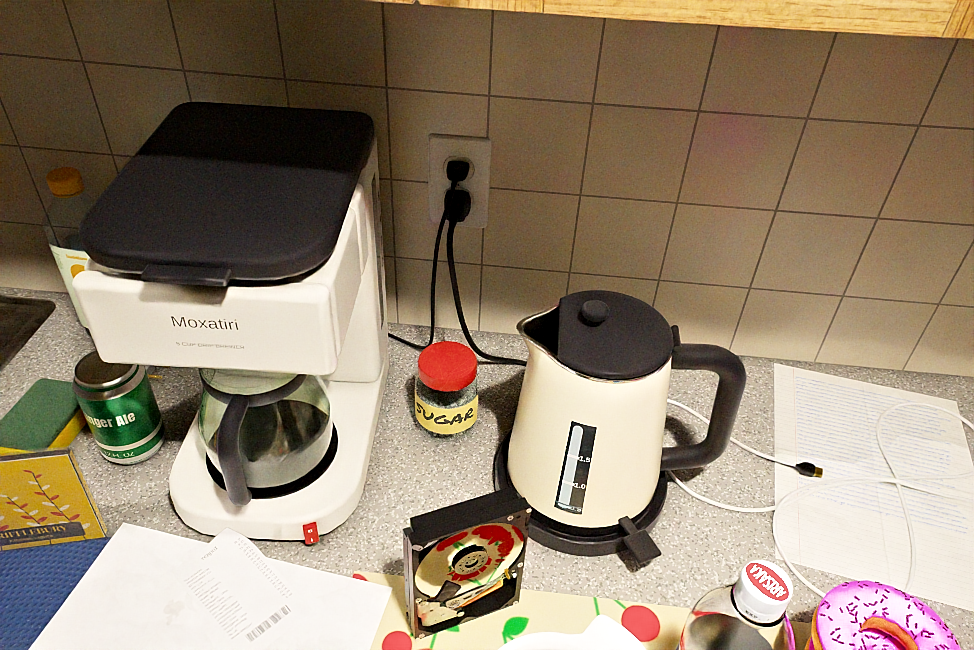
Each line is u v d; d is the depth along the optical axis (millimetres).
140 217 577
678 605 717
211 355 604
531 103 798
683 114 790
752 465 849
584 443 680
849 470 849
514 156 839
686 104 783
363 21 761
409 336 993
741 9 421
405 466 829
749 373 963
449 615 680
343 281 622
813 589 732
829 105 770
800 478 838
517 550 652
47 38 807
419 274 955
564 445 691
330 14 760
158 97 837
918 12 415
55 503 705
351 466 774
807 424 900
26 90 848
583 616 704
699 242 886
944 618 720
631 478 713
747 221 862
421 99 807
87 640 670
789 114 779
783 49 740
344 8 755
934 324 928
